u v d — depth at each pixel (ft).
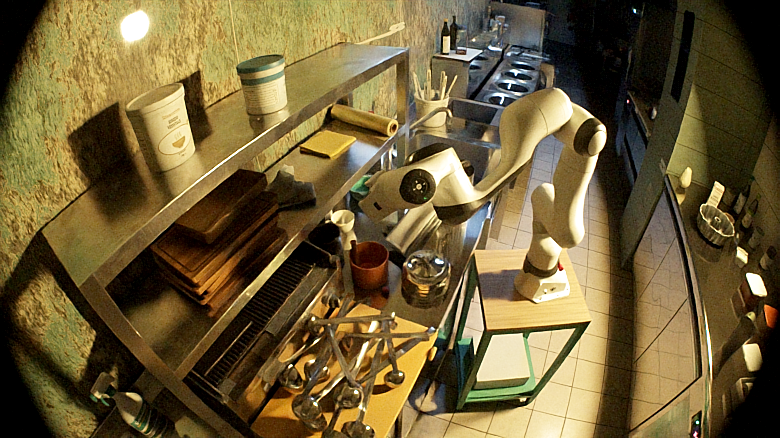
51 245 1.529
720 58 3.860
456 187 2.473
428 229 4.307
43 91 1.444
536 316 3.809
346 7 4.535
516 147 2.488
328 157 4.188
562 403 5.231
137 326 2.316
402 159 5.221
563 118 2.471
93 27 1.647
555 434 4.784
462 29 7.859
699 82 4.408
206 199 2.726
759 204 4.105
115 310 1.542
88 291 1.356
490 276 4.324
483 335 3.870
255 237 2.788
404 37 6.520
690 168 5.406
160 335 2.278
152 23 2.136
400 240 4.305
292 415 2.747
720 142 4.711
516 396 5.077
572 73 20.528
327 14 4.220
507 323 3.770
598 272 7.579
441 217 2.584
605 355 5.855
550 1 25.917
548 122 2.436
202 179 2.027
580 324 3.724
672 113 5.613
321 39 4.299
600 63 24.125
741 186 4.797
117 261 1.535
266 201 2.865
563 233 3.162
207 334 2.339
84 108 1.839
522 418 5.130
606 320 6.504
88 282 1.353
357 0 4.711
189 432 2.533
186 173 2.066
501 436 4.918
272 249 3.032
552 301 3.954
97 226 1.670
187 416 2.663
